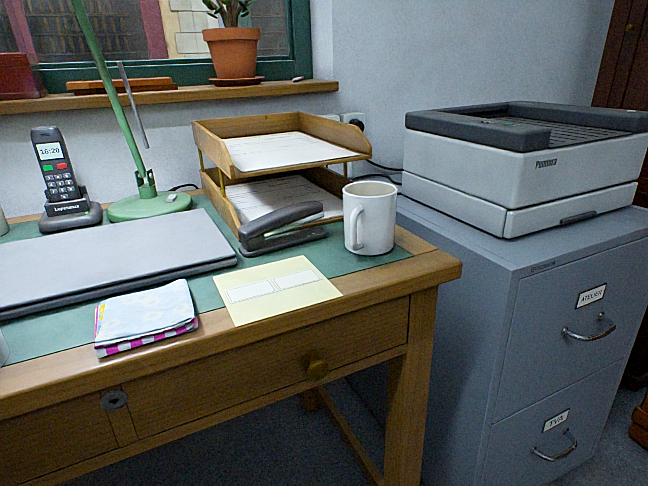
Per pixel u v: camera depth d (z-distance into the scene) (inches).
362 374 50.29
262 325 18.21
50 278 20.53
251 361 19.91
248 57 36.11
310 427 48.90
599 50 55.70
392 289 20.94
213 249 23.05
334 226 27.89
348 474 43.24
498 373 29.25
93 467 18.23
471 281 28.99
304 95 40.08
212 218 30.10
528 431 34.86
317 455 45.43
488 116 39.55
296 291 20.20
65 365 15.81
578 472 42.59
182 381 18.61
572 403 36.69
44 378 15.19
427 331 24.95
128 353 16.34
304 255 23.95
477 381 30.70
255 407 21.12
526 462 37.04
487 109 39.17
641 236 31.01
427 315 24.40
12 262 22.37
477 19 45.49
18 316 18.77
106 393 17.14
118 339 16.28
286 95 39.31
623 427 47.44
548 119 36.76
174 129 36.09
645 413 43.44
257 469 44.12
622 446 45.19
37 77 31.68
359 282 20.86
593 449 43.32
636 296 34.40
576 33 52.72
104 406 17.30
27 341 17.30
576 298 30.17
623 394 51.94
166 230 25.89
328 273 21.87
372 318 22.47
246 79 36.09
